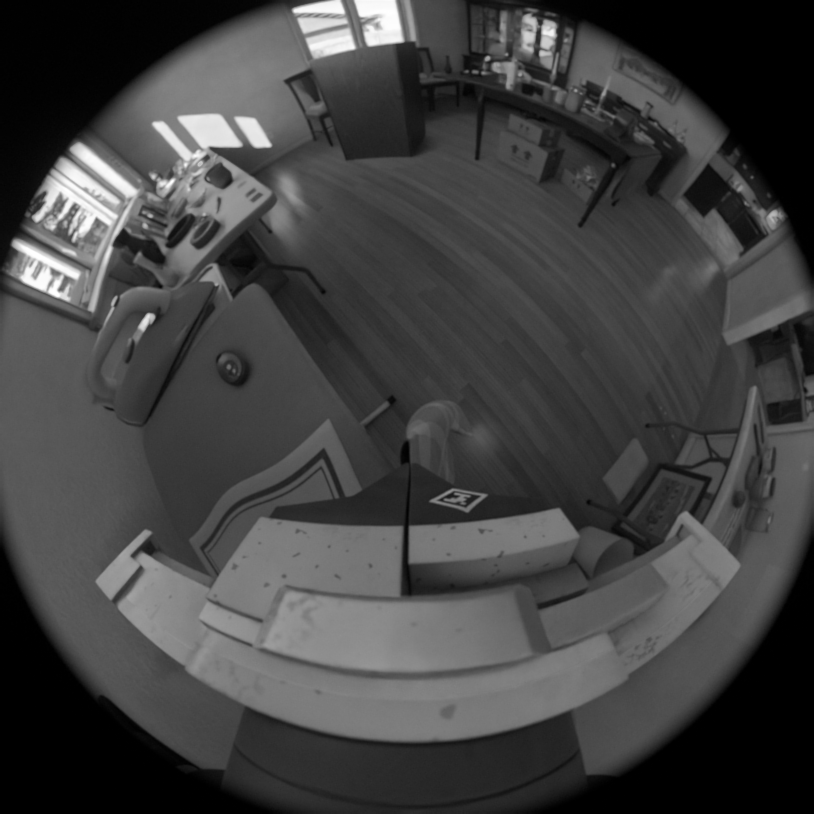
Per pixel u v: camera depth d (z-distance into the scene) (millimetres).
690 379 911
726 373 829
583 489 969
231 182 525
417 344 1133
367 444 221
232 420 239
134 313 458
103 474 207
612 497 939
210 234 462
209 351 255
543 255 1113
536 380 1054
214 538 227
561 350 1053
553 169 1074
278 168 1521
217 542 226
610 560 760
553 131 727
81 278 240
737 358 795
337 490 216
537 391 1048
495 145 1270
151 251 431
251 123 947
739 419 755
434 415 222
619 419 978
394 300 1171
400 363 1132
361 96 724
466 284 1140
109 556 137
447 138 1328
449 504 62
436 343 1124
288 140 1411
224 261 737
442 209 1214
